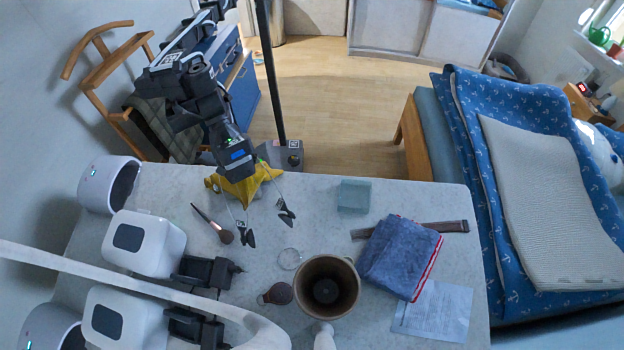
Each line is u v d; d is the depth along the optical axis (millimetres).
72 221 670
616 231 560
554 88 921
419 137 1100
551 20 1608
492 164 797
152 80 263
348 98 1880
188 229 506
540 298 480
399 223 497
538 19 1785
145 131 895
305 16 2333
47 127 541
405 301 421
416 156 1135
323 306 404
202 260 447
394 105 1844
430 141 1018
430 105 1084
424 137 1079
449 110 984
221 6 429
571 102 1308
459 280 437
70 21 534
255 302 425
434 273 450
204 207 537
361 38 2107
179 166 604
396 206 539
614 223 574
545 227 644
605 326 330
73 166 673
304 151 1583
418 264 429
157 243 383
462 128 899
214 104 322
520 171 797
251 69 1619
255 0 678
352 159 1547
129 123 987
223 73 1247
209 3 415
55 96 553
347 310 334
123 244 370
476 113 964
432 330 384
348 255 480
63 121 605
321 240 498
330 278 446
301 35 2557
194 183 574
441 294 423
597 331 310
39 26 431
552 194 735
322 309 378
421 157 1064
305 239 499
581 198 699
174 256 428
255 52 2304
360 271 444
